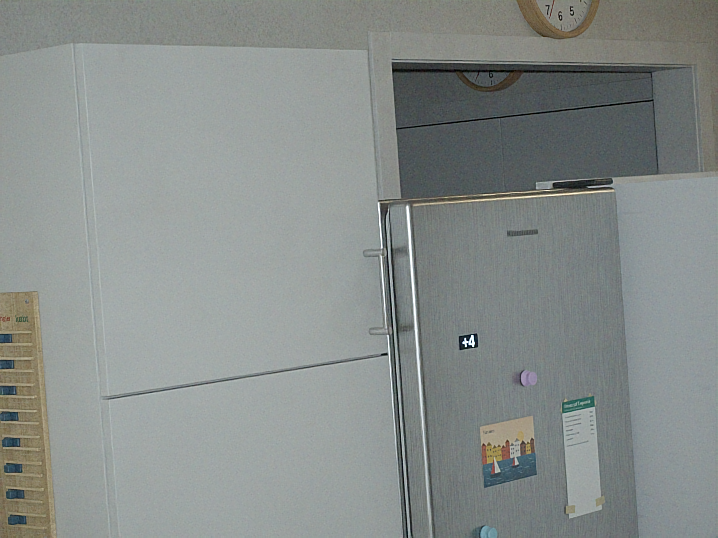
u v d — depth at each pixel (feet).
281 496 9.389
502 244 10.490
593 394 11.091
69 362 8.753
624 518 11.288
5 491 9.117
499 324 10.448
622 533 11.268
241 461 9.192
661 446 11.482
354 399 9.809
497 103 19.022
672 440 11.425
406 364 9.993
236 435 9.172
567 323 10.920
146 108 8.806
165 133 8.889
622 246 11.574
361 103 9.919
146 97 8.808
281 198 9.453
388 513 9.979
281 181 9.457
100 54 8.609
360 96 9.915
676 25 15.775
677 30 15.784
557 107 18.509
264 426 9.316
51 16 10.871
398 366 10.086
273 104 9.431
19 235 8.945
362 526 9.825
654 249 11.411
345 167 9.811
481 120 19.240
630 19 15.270
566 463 10.865
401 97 19.958
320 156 9.673
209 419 9.043
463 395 10.196
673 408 11.403
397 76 19.975
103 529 8.670
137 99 8.766
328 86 9.734
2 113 8.966
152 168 8.822
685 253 11.267
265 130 9.384
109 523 8.649
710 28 16.171
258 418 9.287
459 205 10.220
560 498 10.819
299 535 9.476
